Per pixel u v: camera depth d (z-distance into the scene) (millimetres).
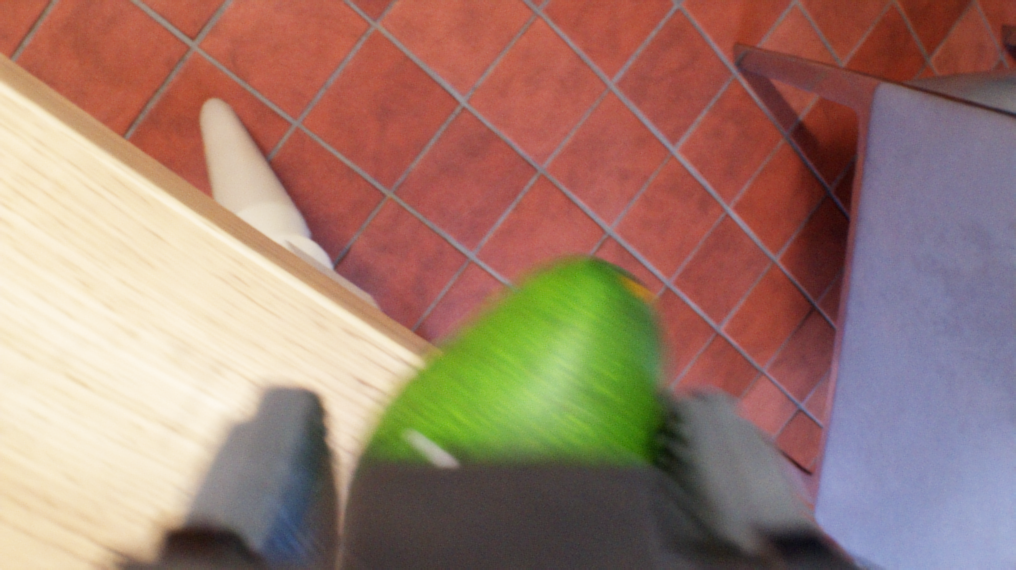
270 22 949
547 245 1227
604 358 146
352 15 986
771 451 131
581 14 1109
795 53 1280
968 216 879
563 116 1157
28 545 283
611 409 146
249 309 287
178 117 946
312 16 966
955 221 898
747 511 117
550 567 67
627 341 149
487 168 1140
